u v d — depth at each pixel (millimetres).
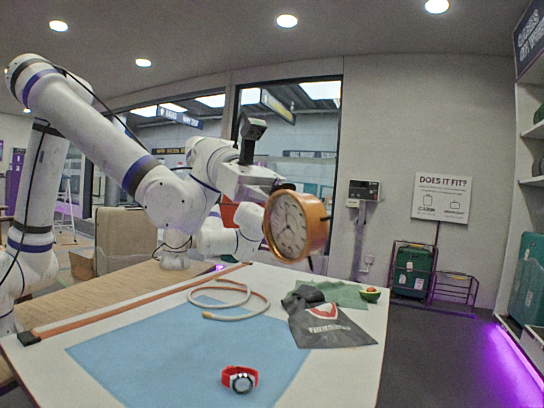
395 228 2754
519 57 1611
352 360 655
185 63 3525
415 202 2602
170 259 1628
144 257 2249
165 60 3427
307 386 549
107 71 3745
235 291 1113
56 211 6590
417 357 1524
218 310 914
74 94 558
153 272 1535
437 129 2496
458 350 1564
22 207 689
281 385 548
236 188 499
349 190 2840
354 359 660
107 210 1957
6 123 5963
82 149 537
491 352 1485
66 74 642
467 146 2355
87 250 3353
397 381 1295
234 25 2535
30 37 2472
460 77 2330
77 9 2100
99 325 698
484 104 2233
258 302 1019
